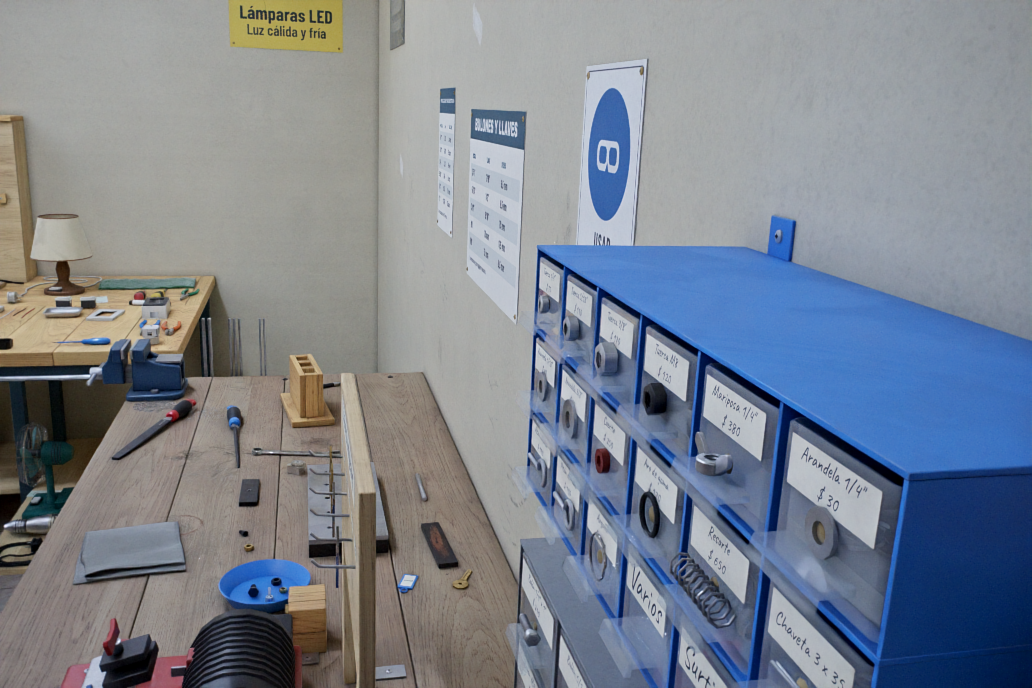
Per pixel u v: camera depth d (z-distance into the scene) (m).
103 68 3.359
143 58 3.379
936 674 0.251
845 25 0.511
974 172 0.415
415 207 2.480
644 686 0.495
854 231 0.506
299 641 1.129
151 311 2.882
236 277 3.654
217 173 3.538
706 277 0.502
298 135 3.568
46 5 3.267
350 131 3.607
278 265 3.678
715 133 0.674
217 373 3.735
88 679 0.912
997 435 0.263
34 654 1.114
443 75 1.955
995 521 0.242
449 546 1.415
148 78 3.400
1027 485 0.241
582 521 0.510
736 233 0.644
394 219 3.057
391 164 3.128
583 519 0.509
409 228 2.629
